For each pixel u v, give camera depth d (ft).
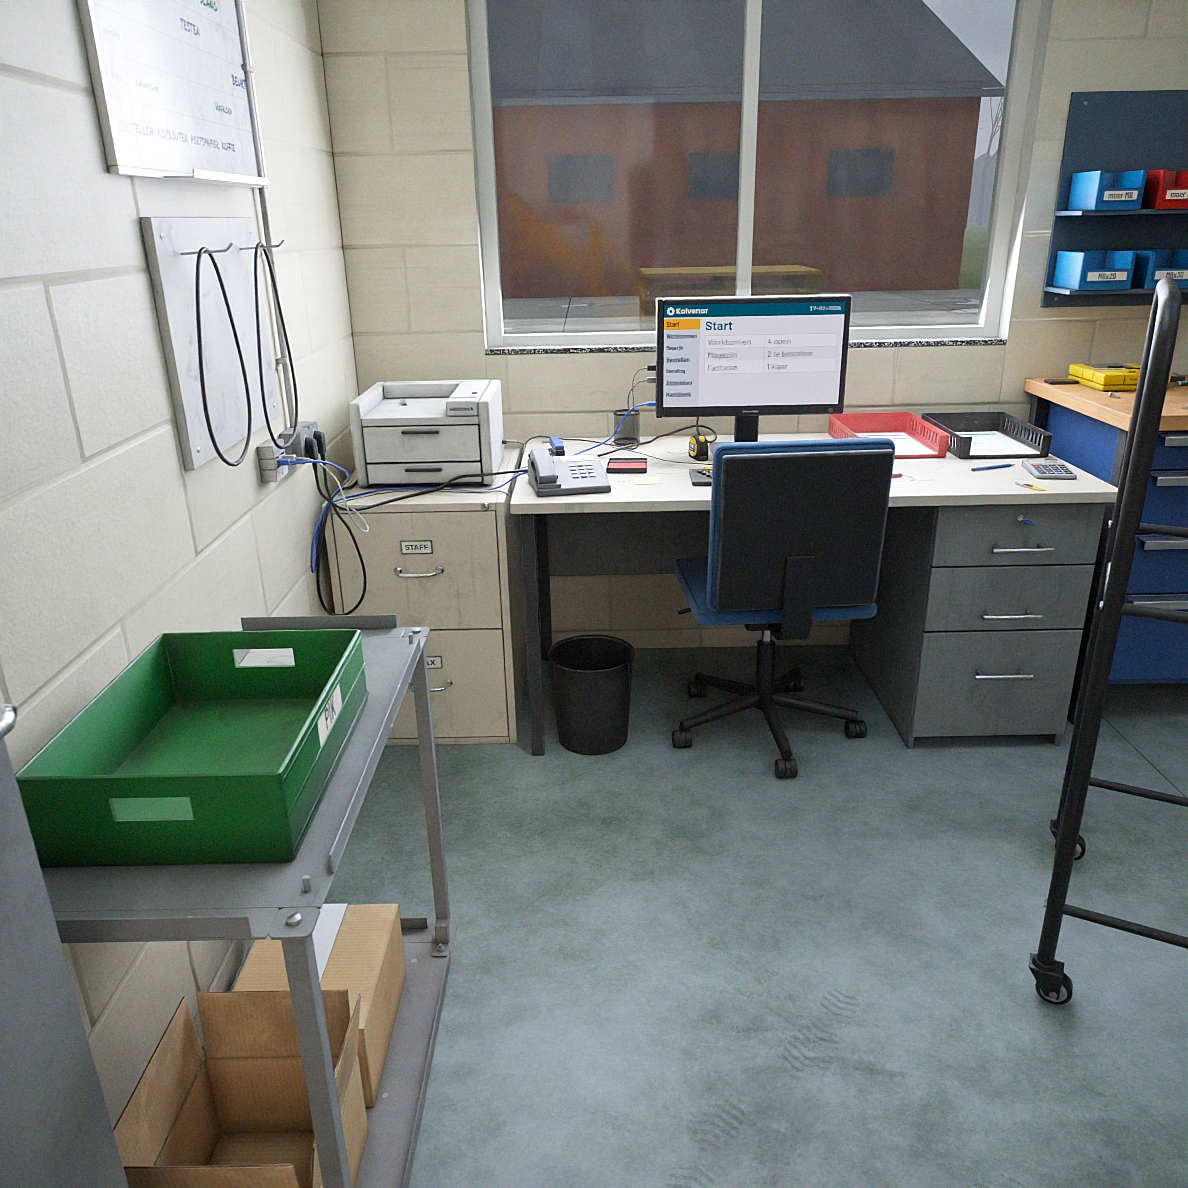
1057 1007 5.809
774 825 7.598
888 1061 5.462
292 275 7.636
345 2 8.478
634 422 9.847
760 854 7.256
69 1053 2.791
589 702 8.398
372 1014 5.144
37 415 4.092
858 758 8.510
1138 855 7.160
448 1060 5.526
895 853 7.236
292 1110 4.953
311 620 5.637
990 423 9.697
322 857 3.616
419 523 8.089
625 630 10.701
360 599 8.204
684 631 10.702
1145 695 9.510
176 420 5.443
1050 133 8.890
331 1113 3.553
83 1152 2.859
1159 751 8.525
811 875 7.014
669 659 10.492
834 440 7.224
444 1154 4.969
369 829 7.650
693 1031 5.690
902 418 9.748
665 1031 5.694
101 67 4.577
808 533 7.414
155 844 3.549
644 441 9.654
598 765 8.482
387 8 8.497
